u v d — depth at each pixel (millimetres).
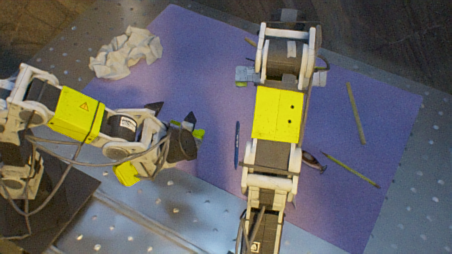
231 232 987
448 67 1157
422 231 986
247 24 1383
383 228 991
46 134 1144
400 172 1074
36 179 897
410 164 1086
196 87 1230
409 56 1192
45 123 732
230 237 980
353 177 1062
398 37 1166
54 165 1049
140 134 886
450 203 1025
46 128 1155
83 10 1419
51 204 987
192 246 951
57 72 1270
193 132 913
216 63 1282
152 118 817
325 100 1200
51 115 714
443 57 1143
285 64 640
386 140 1124
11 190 904
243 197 1033
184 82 1240
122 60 1281
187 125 928
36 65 1286
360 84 1233
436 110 1183
